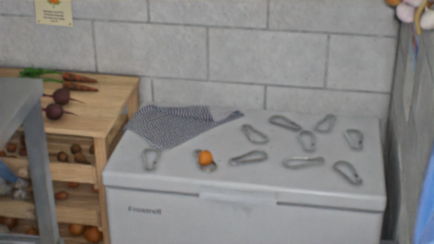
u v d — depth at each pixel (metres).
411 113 2.002
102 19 2.675
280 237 2.236
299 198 2.151
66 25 2.707
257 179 2.190
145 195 2.251
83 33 2.713
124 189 2.260
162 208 2.263
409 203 1.900
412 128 1.955
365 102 2.644
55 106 2.412
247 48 2.625
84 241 2.786
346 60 2.580
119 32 2.685
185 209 2.249
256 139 2.412
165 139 2.410
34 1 2.683
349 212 2.148
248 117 2.555
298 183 2.169
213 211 2.234
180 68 2.711
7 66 2.844
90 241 2.736
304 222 2.193
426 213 1.080
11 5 2.710
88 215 2.559
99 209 2.548
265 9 2.542
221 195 2.154
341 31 2.532
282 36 2.579
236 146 2.371
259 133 2.432
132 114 2.793
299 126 2.467
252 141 2.387
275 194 2.150
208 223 2.259
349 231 2.180
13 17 2.733
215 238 2.283
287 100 2.696
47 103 2.552
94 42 2.726
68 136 2.774
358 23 2.507
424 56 1.826
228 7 2.563
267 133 2.449
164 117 2.555
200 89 2.739
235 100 2.735
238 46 2.627
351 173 2.218
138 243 2.348
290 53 2.605
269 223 2.218
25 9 2.708
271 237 2.242
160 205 2.259
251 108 2.739
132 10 2.633
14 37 2.773
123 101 2.564
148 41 2.681
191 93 2.754
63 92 2.514
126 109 2.838
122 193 2.263
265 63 2.641
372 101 2.637
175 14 2.611
